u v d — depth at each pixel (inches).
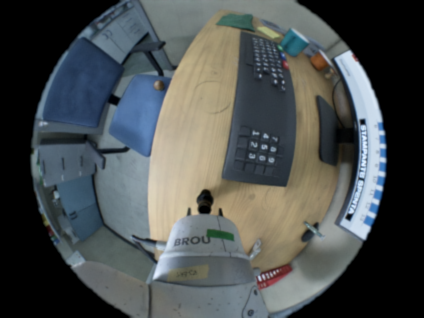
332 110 5.70
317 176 6.94
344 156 6.20
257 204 7.14
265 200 7.11
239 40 5.84
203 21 9.29
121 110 17.06
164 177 7.02
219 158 6.87
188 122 6.70
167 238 7.55
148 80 16.33
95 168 36.18
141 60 32.07
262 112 6.01
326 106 5.73
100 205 39.53
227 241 2.46
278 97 5.80
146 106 17.16
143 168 36.67
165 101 6.57
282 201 7.13
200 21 9.29
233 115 6.21
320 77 5.70
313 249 5.80
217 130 6.73
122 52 22.90
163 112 6.64
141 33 22.31
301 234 7.67
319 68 4.60
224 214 7.21
